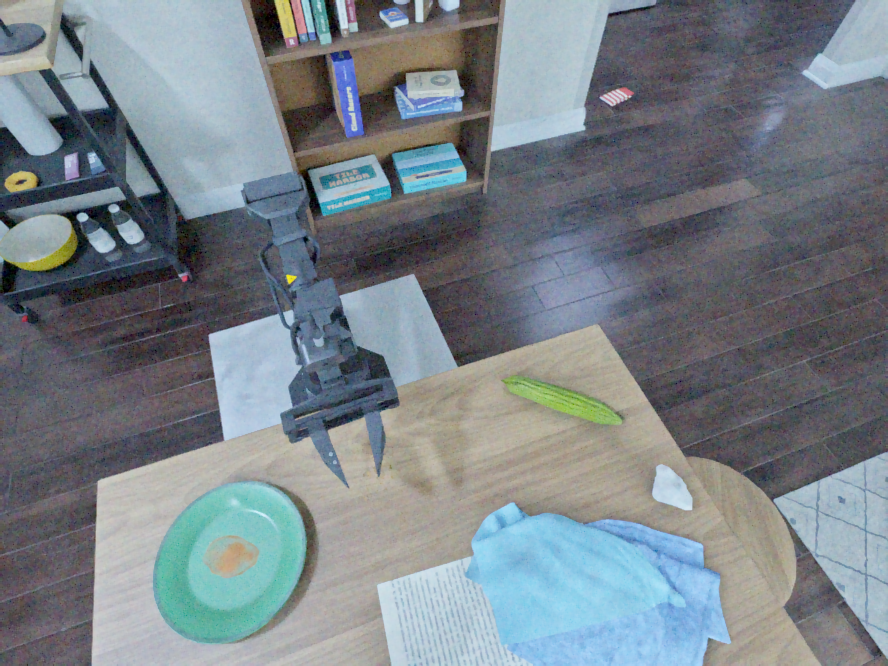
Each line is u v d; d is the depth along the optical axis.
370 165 2.086
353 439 0.753
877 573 1.326
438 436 0.755
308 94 1.846
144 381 1.669
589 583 0.600
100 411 1.607
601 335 0.858
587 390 0.798
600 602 0.590
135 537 0.675
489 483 0.715
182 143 1.855
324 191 1.995
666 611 0.600
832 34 2.981
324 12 1.421
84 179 1.439
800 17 3.103
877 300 1.849
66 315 1.825
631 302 1.849
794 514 1.413
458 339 1.759
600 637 0.574
